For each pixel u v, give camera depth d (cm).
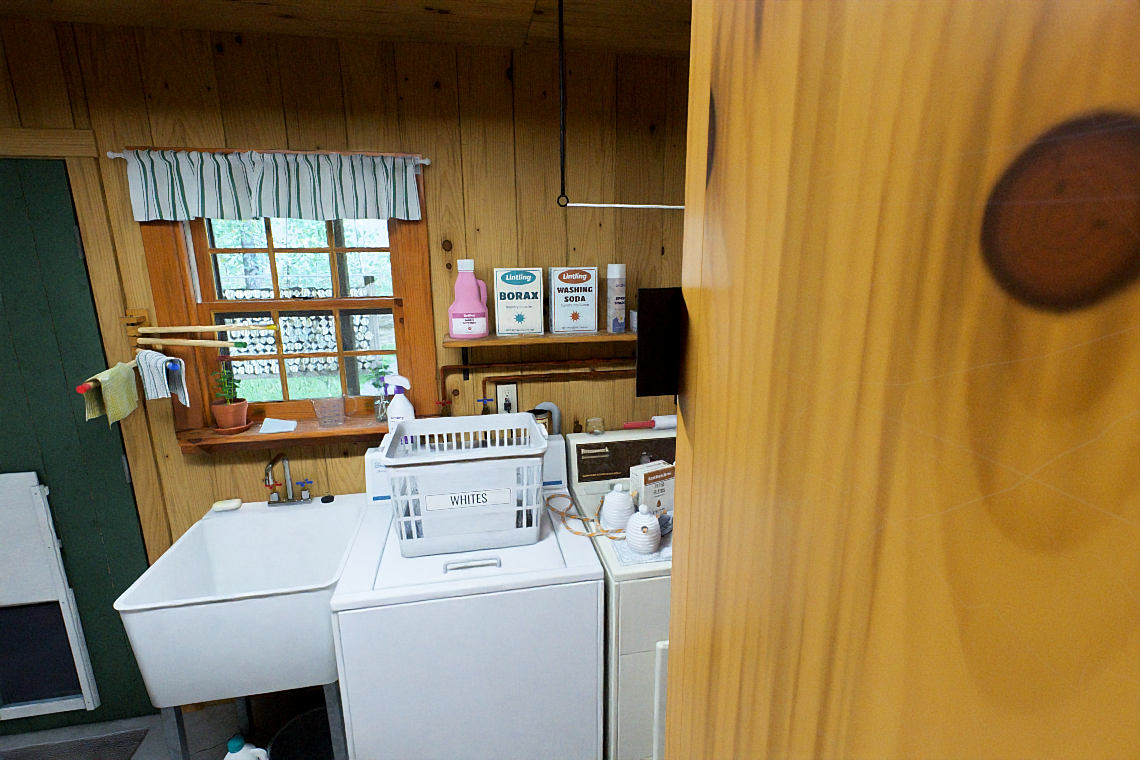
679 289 21.5
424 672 137.4
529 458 144.3
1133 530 6.9
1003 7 8.2
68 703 198.1
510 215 191.9
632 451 195.7
